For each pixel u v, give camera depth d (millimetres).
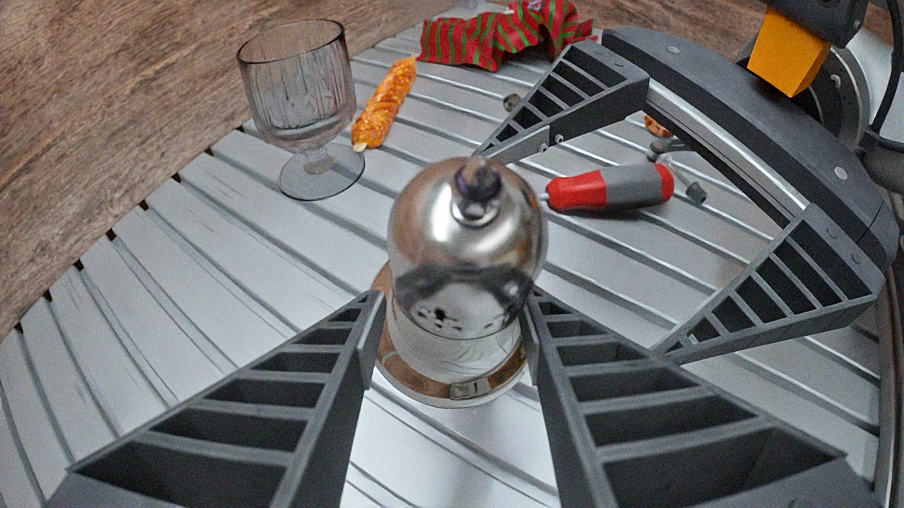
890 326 217
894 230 93
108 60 246
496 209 63
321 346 81
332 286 287
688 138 161
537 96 161
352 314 100
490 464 211
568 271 281
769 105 130
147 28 263
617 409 59
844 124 133
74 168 258
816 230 104
